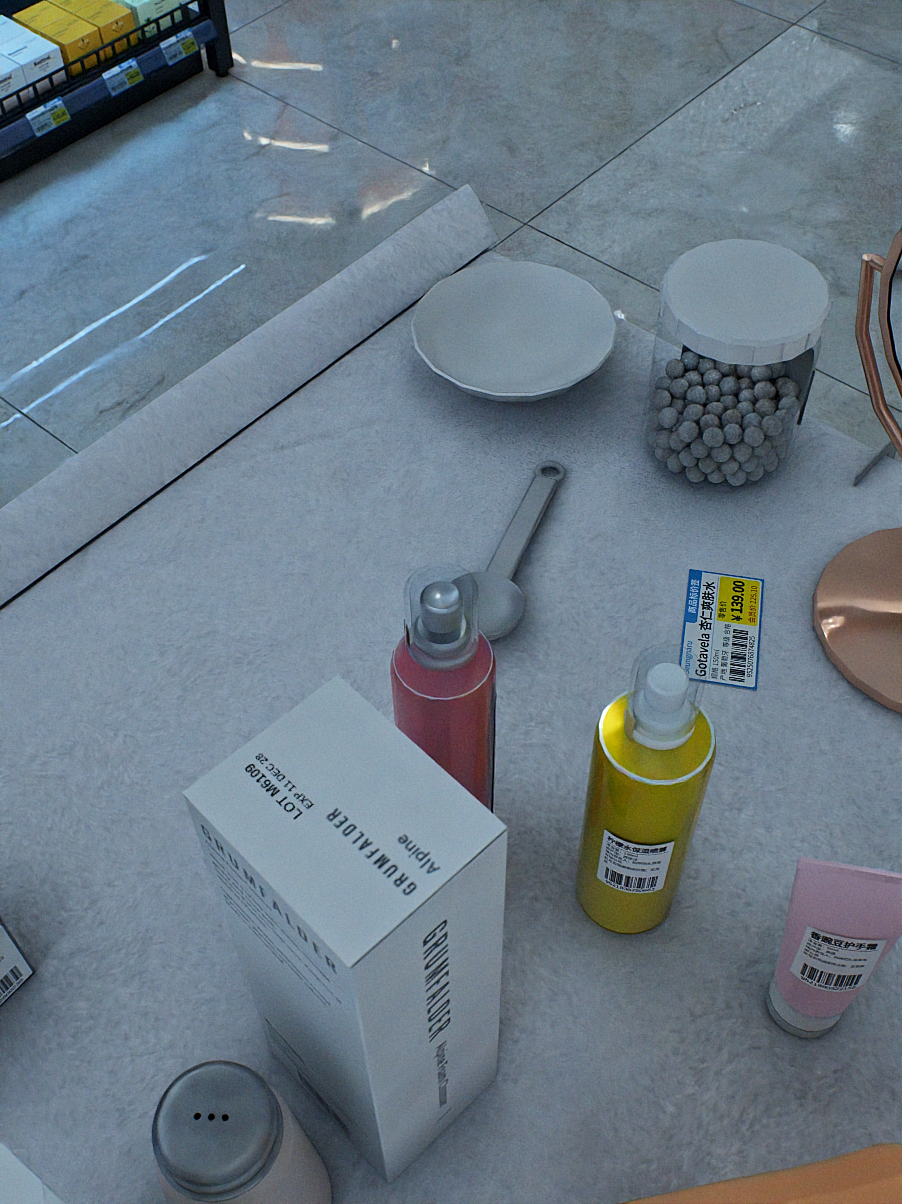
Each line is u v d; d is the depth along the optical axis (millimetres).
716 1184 343
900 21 2474
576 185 2173
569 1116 510
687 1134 505
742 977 543
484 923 393
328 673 642
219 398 740
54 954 555
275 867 352
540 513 694
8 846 586
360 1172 499
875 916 457
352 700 386
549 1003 538
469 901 371
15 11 2312
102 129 2296
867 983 541
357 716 382
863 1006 535
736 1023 531
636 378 771
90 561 690
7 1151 324
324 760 373
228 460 734
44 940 559
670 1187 494
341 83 2377
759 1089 515
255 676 642
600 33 2469
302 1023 435
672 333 648
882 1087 515
